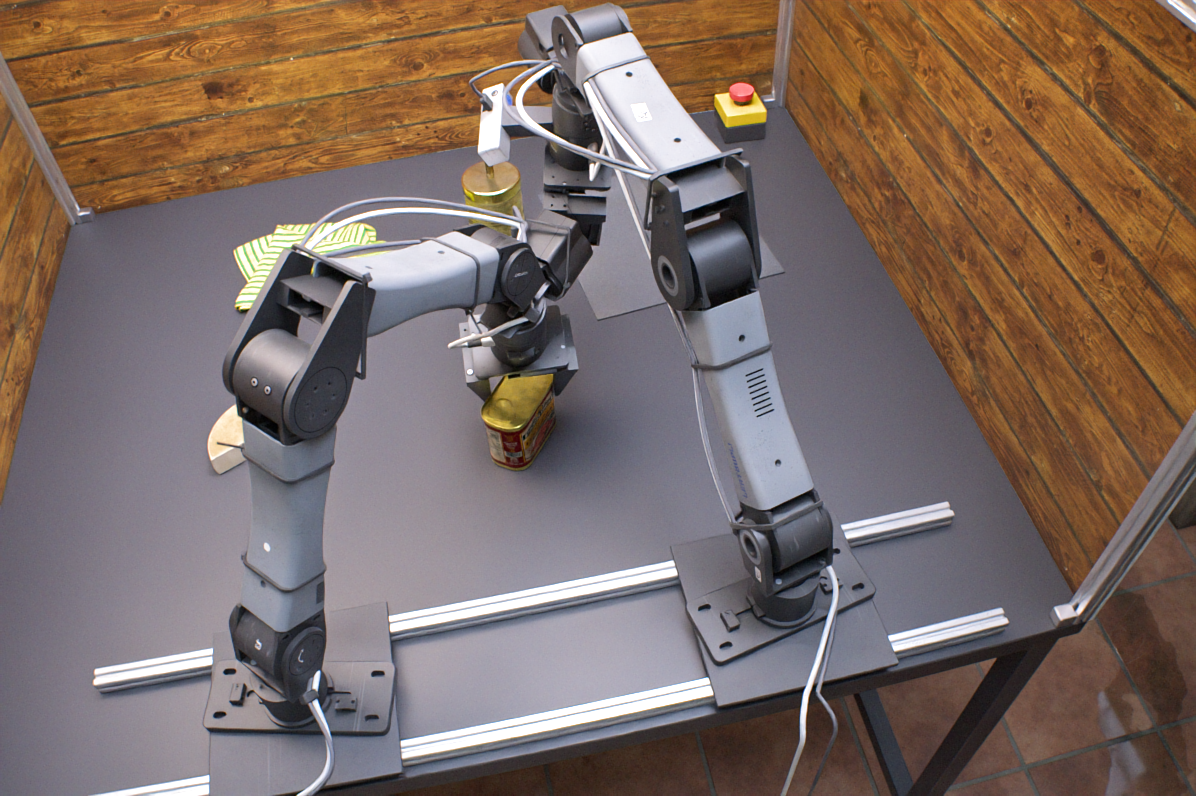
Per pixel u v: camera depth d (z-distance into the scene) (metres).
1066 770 1.765
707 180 0.815
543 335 1.014
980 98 1.019
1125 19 0.766
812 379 1.227
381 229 1.456
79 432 1.215
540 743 0.933
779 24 1.525
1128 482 0.884
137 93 1.387
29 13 1.261
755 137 1.568
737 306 0.846
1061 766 1.770
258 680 0.886
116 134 1.428
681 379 1.235
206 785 0.894
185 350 1.305
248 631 0.836
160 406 1.239
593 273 1.368
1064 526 1.010
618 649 0.996
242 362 0.714
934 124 1.133
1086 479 0.954
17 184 1.330
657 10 1.473
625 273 1.365
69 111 1.381
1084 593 0.962
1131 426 0.866
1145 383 0.835
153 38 1.331
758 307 0.854
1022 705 1.856
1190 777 1.739
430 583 1.055
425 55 1.450
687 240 0.829
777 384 0.882
